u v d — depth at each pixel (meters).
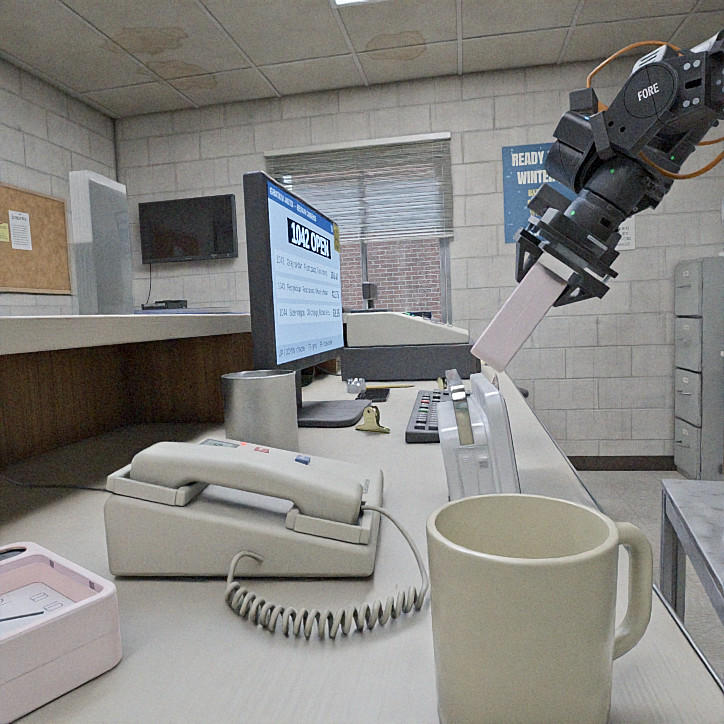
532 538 0.277
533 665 0.207
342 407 1.087
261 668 0.299
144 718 0.263
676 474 3.431
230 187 3.887
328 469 0.557
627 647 0.263
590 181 0.596
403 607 0.350
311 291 1.041
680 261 3.389
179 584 0.402
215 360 1.047
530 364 3.615
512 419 0.962
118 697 0.279
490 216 3.578
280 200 0.875
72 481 0.687
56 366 0.892
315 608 0.361
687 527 0.843
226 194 3.797
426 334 1.577
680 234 3.376
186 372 1.061
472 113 3.541
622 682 0.273
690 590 2.026
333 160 3.789
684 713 0.249
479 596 0.213
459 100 3.551
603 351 3.523
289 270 0.912
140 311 0.995
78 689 0.285
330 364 1.873
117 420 1.047
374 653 0.309
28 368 0.833
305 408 1.094
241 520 0.400
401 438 0.853
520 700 0.210
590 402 3.566
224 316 0.961
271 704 0.270
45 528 0.525
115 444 0.897
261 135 3.812
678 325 3.351
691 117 0.520
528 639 0.207
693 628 1.783
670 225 3.382
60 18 2.650
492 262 3.602
